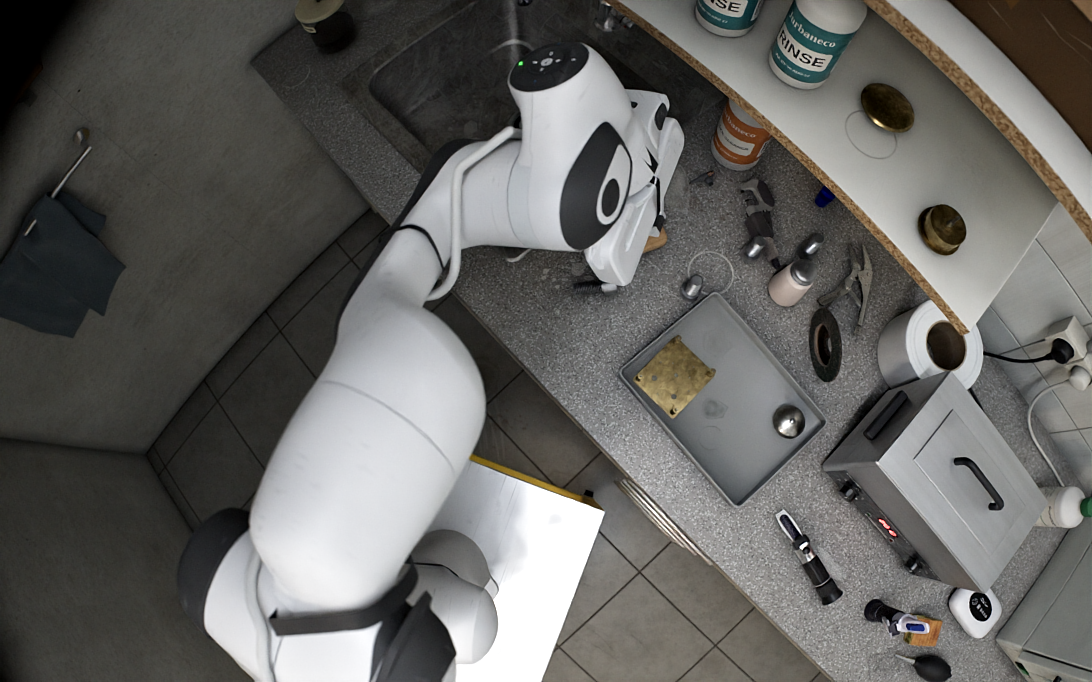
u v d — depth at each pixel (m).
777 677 1.814
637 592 1.815
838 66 0.641
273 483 0.307
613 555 1.822
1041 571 0.983
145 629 1.140
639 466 0.949
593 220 0.488
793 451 0.963
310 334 1.824
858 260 1.018
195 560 0.333
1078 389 0.787
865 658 0.939
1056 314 0.802
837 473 0.913
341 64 0.992
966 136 0.647
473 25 1.084
